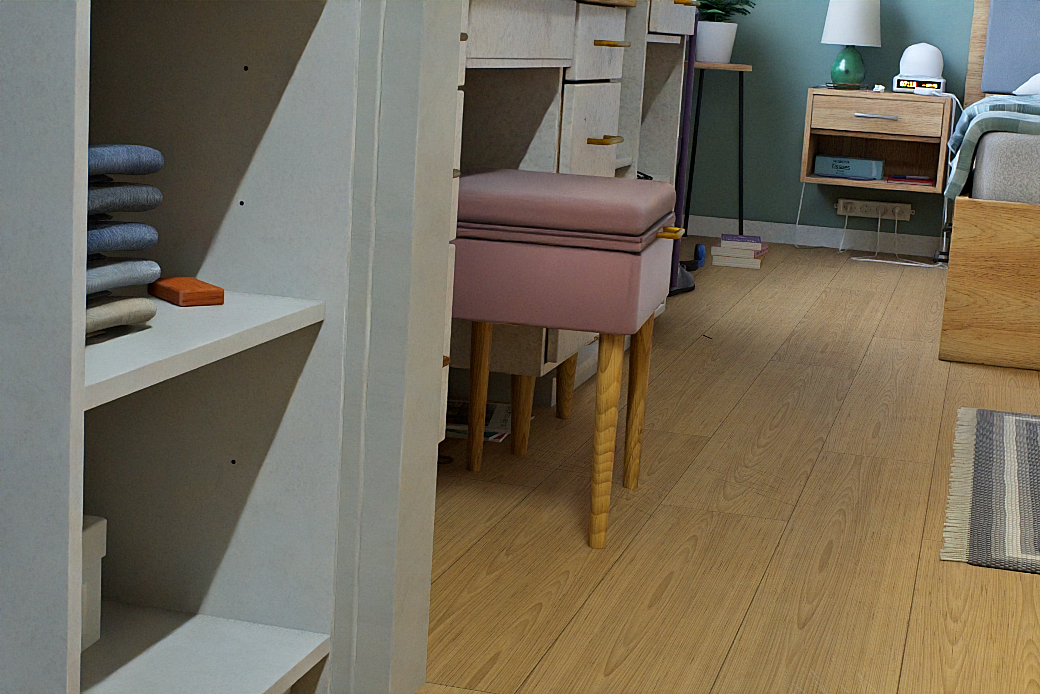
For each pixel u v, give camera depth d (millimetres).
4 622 1181
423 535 1736
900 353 3973
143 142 1646
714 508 2547
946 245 5916
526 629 1981
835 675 1897
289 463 1660
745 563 2286
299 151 1605
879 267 5550
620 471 2730
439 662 1861
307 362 1637
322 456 1649
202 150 1631
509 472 2681
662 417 3140
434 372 1713
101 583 1737
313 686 1691
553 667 1868
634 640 1967
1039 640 2054
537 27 2414
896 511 2595
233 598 1700
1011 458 2966
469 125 2695
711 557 2304
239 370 1658
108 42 1640
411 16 1569
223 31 1606
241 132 1618
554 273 2233
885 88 5887
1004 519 2567
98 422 1709
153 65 1631
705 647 1959
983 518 2566
